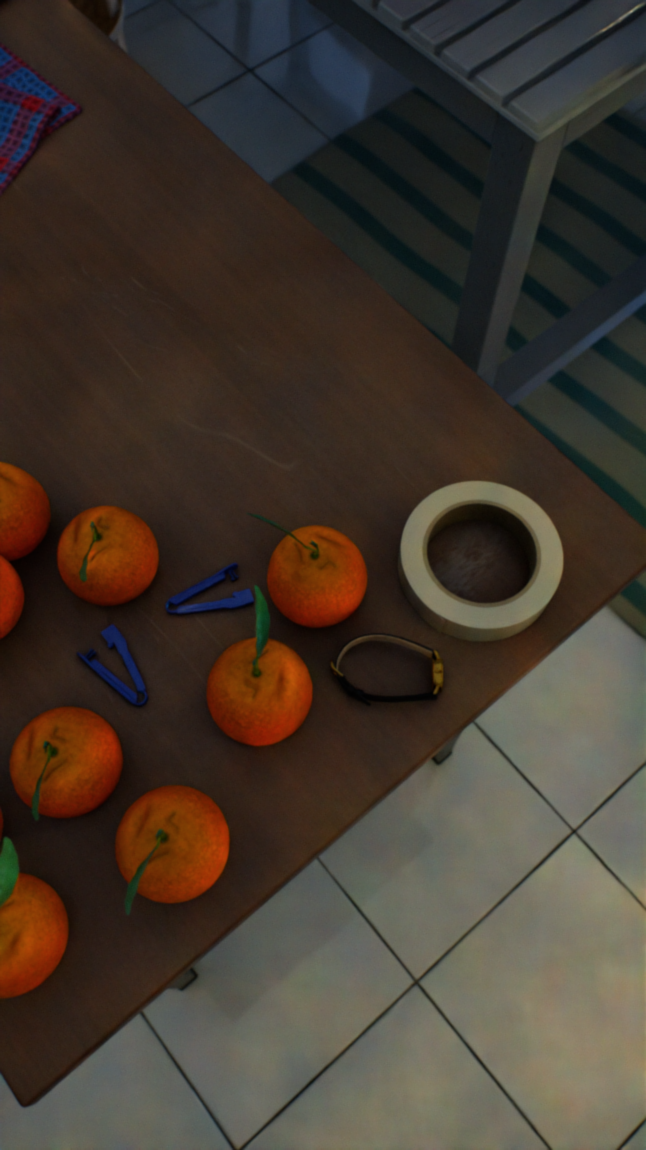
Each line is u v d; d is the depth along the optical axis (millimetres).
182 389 728
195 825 535
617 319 1427
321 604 602
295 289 769
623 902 1268
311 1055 1193
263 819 594
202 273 776
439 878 1281
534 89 848
